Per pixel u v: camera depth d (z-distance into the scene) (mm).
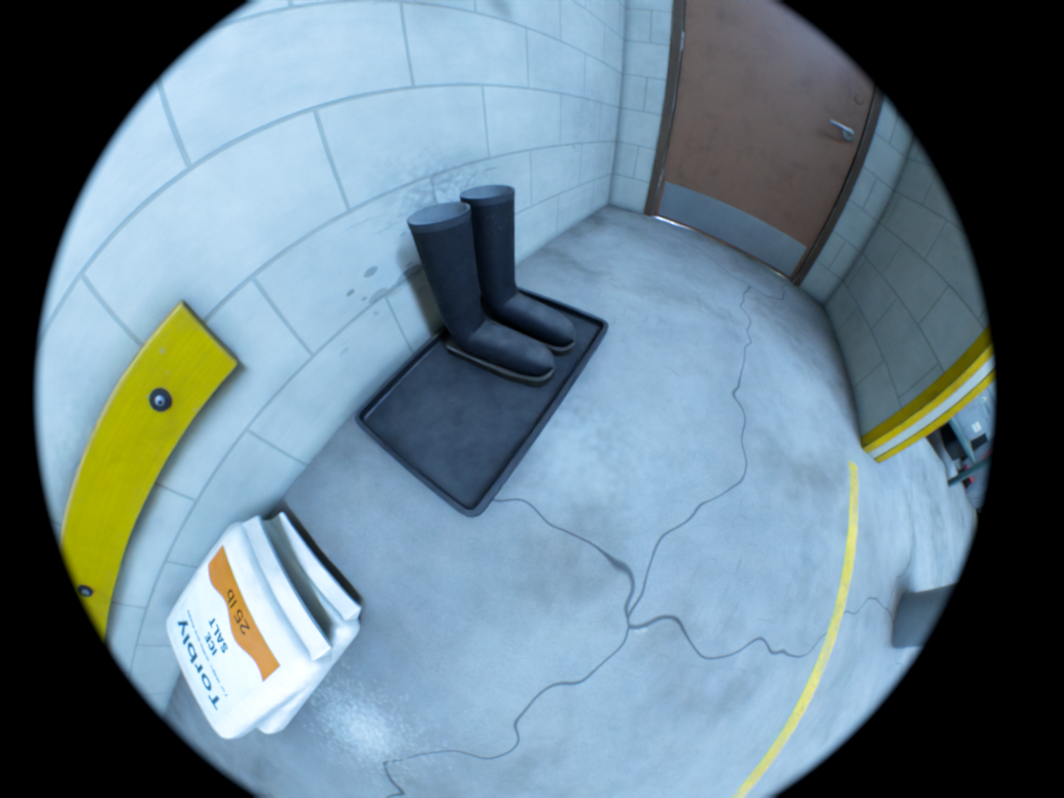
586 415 575
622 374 630
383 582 398
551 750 205
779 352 660
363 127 266
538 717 252
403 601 380
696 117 655
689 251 1008
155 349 150
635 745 188
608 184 1192
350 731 198
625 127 895
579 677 296
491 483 499
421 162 401
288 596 256
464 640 344
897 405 301
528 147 597
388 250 472
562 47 374
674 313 753
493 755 200
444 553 433
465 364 659
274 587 255
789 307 808
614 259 932
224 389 294
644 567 398
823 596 259
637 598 368
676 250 1003
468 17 185
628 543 426
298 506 472
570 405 590
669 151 882
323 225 329
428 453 536
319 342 440
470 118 403
